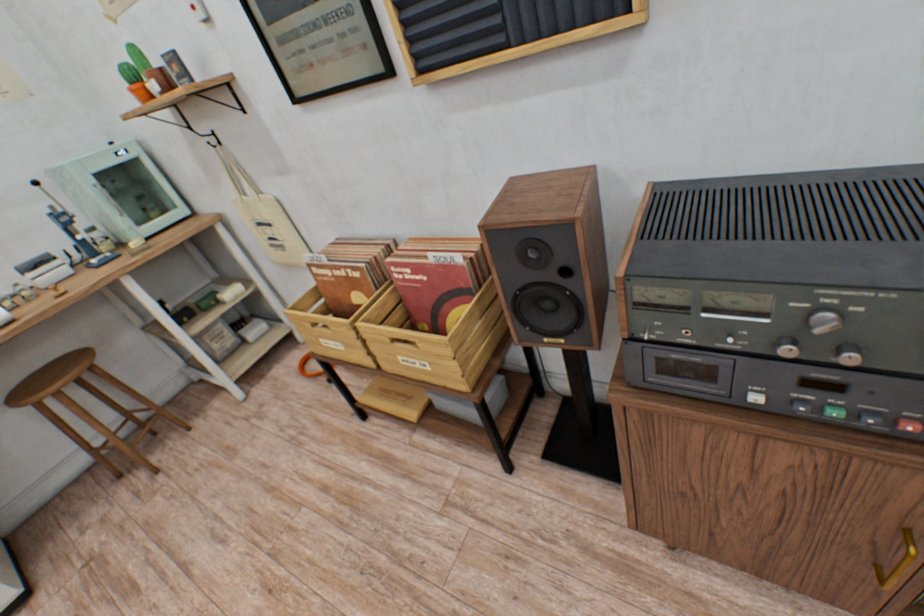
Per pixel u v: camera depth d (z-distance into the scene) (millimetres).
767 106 709
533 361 1448
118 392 2112
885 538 590
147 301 1709
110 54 1542
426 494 1375
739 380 550
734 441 608
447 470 1427
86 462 2009
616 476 1221
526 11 753
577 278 802
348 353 1338
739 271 472
